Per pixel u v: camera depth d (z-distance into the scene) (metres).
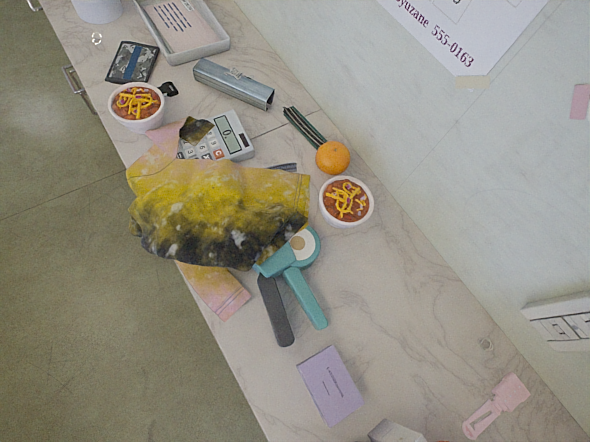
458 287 0.571
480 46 0.368
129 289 1.355
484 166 0.436
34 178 1.507
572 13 0.291
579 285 0.400
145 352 1.265
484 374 0.515
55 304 1.297
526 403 0.504
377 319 0.530
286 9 0.650
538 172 0.379
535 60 0.331
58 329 1.262
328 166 0.604
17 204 1.447
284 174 0.615
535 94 0.345
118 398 1.193
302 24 0.629
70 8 0.739
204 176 0.553
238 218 0.512
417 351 0.517
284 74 0.735
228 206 0.536
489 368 0.520
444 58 0.411
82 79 0.660
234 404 1.229
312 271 0.551
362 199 0.550
